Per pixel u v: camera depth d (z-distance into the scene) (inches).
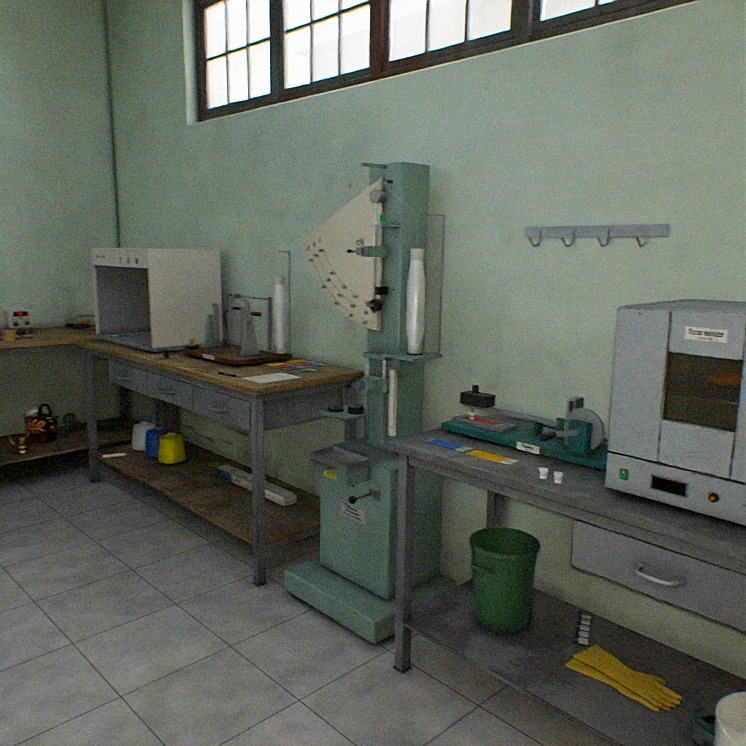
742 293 76.02
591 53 85.47
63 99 174.73
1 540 130.40
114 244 188.42
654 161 81.31
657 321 63.13
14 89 166.98
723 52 74.87
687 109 78.08
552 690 76.49
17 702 84.88
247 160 141.12
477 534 91.70
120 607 106.68
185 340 142.89
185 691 86.90
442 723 81.63
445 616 91.24
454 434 89.99
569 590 96.47
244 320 129.41
